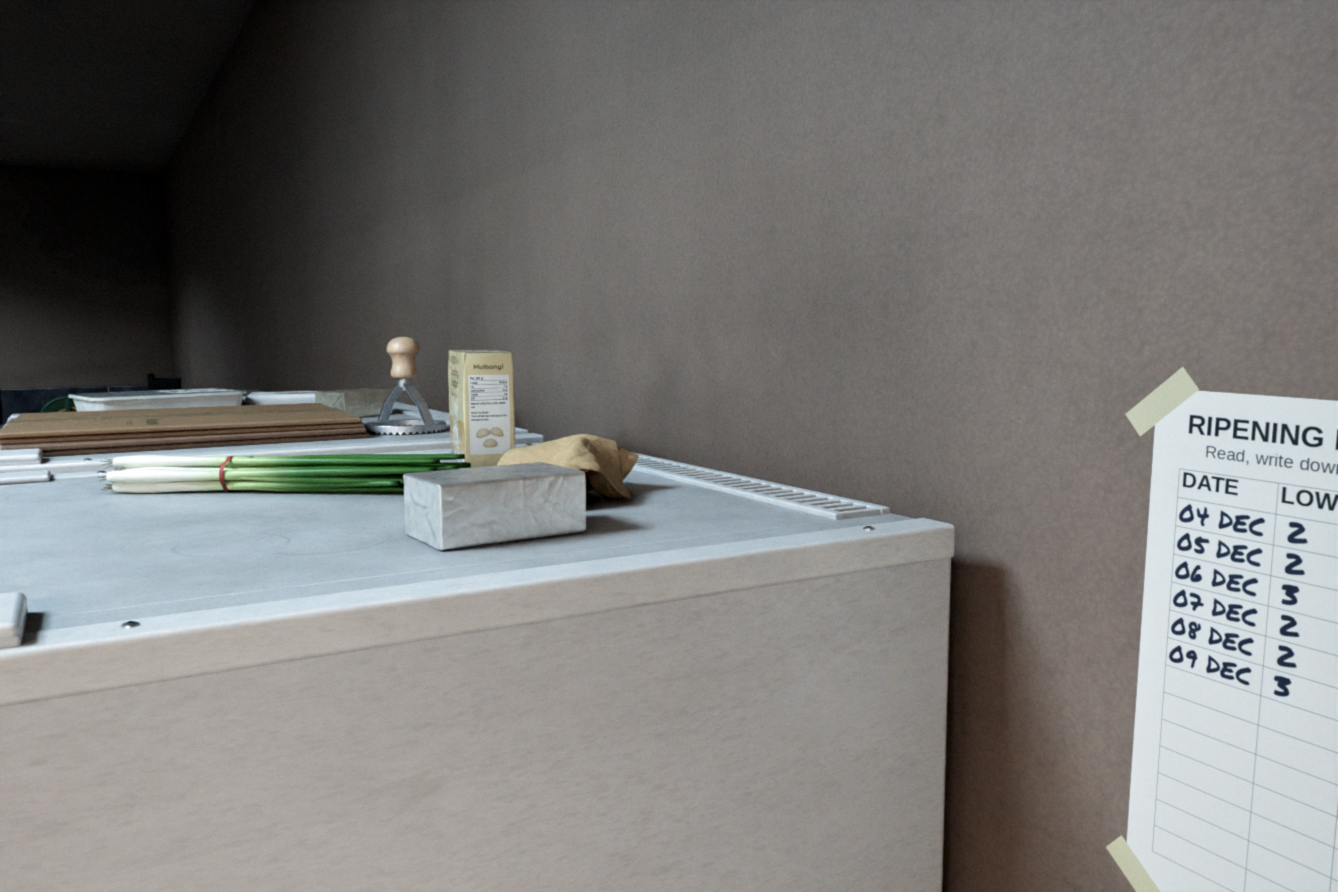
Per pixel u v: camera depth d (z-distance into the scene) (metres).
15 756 0.416
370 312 2.117
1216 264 0.548
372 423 1.331
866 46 0.775
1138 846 0.610
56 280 6.221
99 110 4.584
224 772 0.457
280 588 0.517
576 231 1.236
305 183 2.612
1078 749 0.644
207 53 3.656
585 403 1.243
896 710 0.660
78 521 0.701
